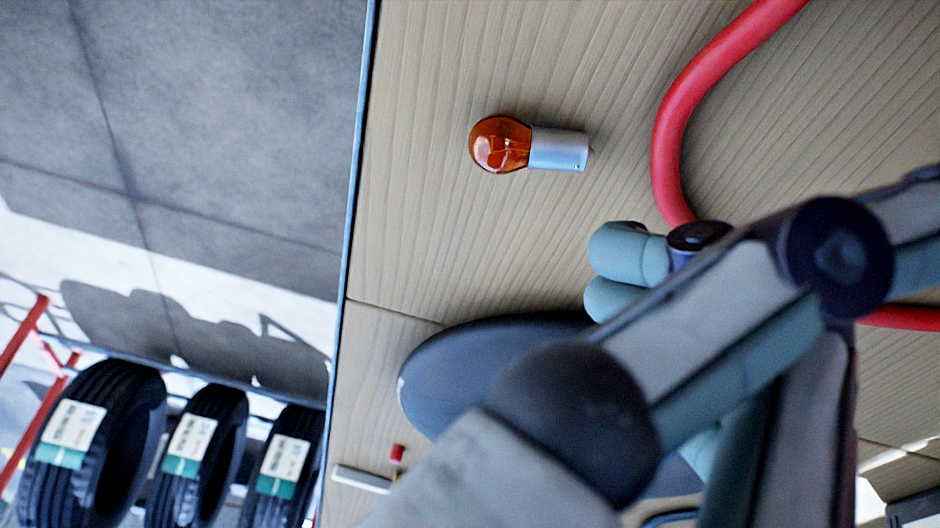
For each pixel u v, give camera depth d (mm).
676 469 441
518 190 295
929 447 414
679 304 88
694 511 560
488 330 358
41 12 1440
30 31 1489
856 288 87
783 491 84
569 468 74
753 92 235
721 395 82
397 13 234
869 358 350
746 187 270
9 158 1881
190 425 2345
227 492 2753
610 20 222
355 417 539
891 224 93
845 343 110
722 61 211
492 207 307
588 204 294
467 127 271
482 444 75
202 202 1888
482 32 234
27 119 1732
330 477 679
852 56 217
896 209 95
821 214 88
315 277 2099
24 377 3314
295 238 1949
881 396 377
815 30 213
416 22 236
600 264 156
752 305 85
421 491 74
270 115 1567
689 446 152
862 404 388
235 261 2106
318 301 2215
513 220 312
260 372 2758
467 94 257
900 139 239
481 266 345
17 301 2622
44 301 2520
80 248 2210
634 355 82
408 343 424
